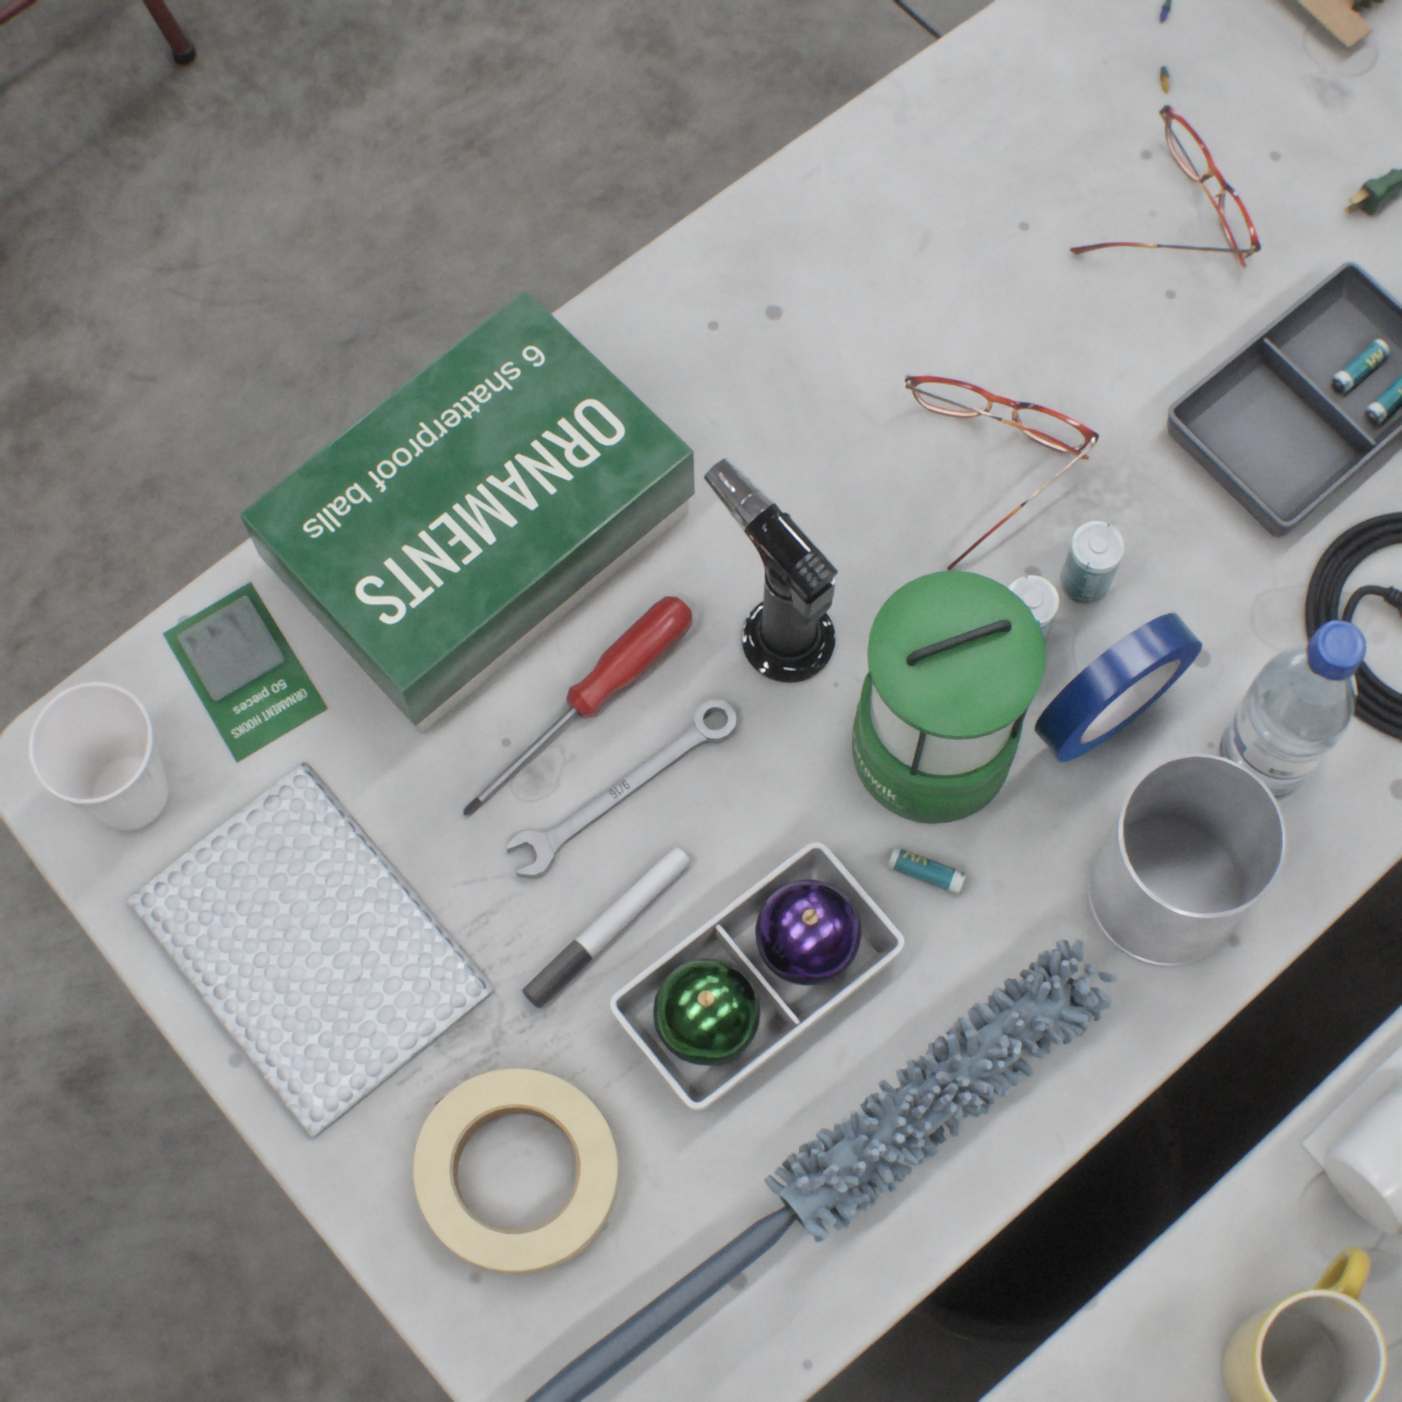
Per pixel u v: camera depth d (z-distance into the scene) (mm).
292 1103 1331
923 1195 1315
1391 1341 1277
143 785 1330
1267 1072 2080
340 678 1436
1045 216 1556
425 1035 1345
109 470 2320
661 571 1460
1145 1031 1348
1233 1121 2064
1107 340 1519
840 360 1515
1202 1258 1298
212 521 2297
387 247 2413
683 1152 1326
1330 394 1499
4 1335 2001
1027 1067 1316
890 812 1400
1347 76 1601
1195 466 1484
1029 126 1584
